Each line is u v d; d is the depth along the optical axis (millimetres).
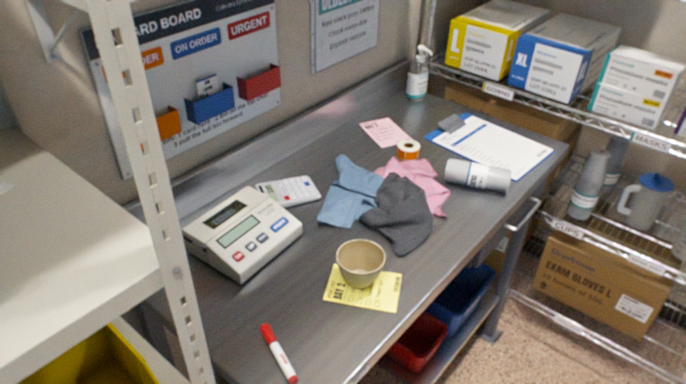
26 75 863
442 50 1877
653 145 1428
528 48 1567
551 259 1912
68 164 986
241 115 1274
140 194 536
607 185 1836
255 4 1166
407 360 1640
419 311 1060
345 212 1254
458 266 1147
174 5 1012
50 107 915
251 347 957
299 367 926
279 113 1394
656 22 1711
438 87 2072
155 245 581
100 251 623
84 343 842
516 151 1505
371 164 1442
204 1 1060
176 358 1483
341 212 1252
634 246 1851
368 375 1934
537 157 1482
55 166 760
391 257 1152
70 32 890
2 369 498
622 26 1782
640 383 1933
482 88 1689
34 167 757
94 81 951
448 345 1761
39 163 765
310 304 1041
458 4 1919
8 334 525
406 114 1674
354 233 1213
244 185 1351
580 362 2000
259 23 1198
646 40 1754
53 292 570
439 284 1094
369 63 1627
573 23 1689
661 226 2015
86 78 944
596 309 1890
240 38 1172
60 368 827
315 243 1183
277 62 1296
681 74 1394
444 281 1111
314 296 1057
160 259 596
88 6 419
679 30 1680
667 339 2095
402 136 1562
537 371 1964
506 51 1633
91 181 1039
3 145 801
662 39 1723
